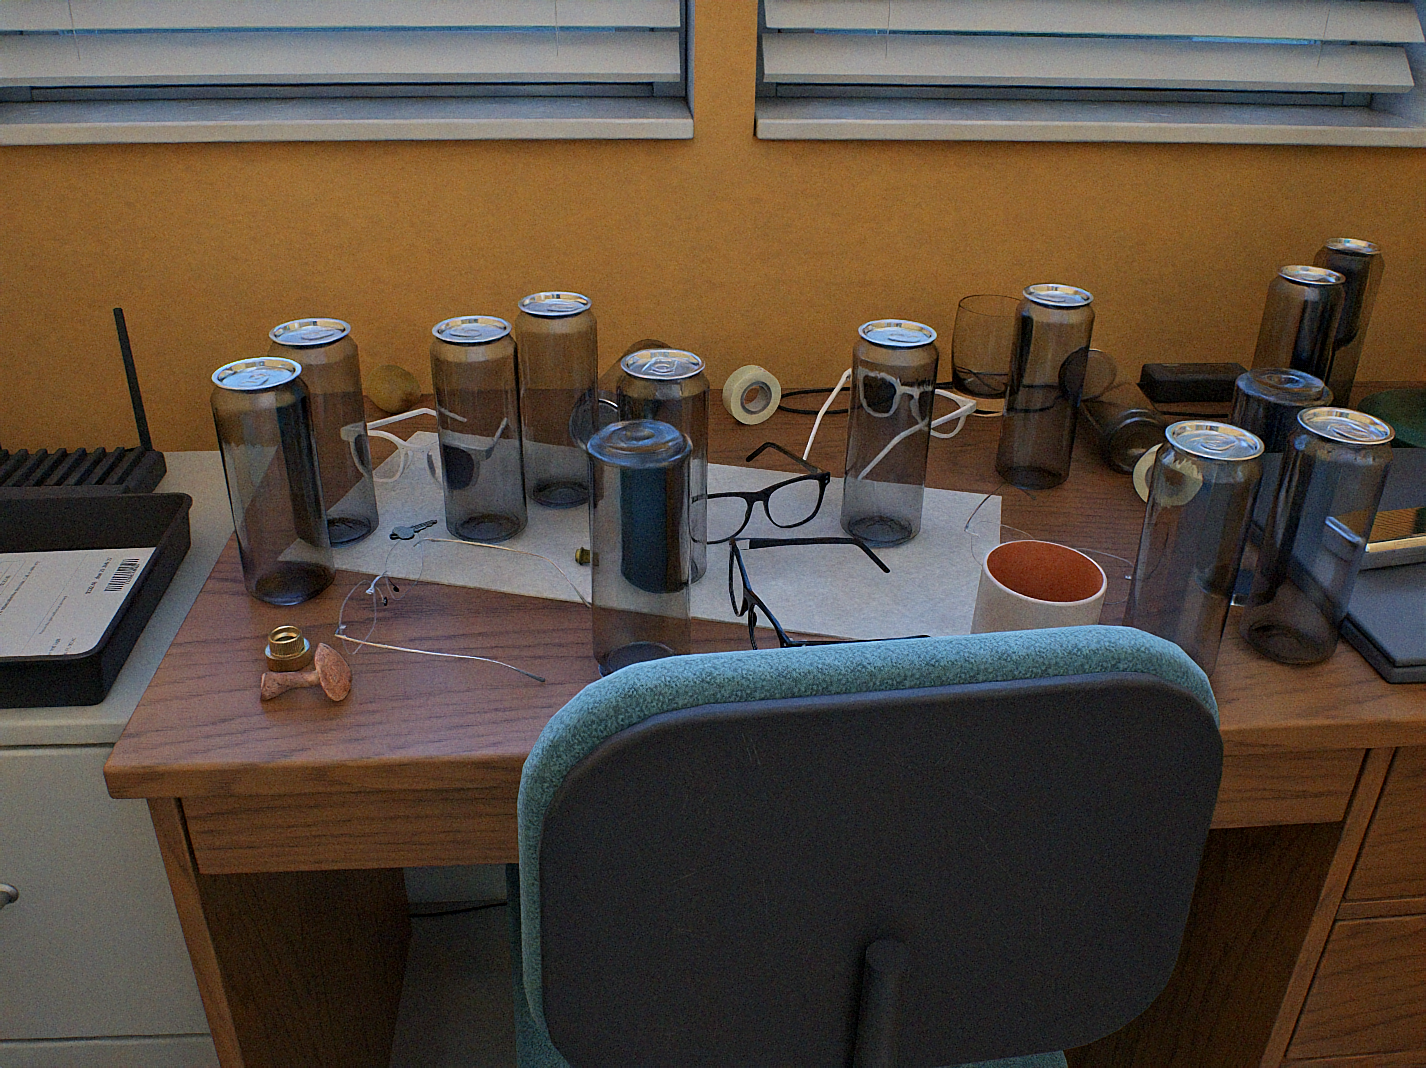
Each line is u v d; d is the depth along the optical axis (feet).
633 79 3.962
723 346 4.305
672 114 3.937
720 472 3.600
